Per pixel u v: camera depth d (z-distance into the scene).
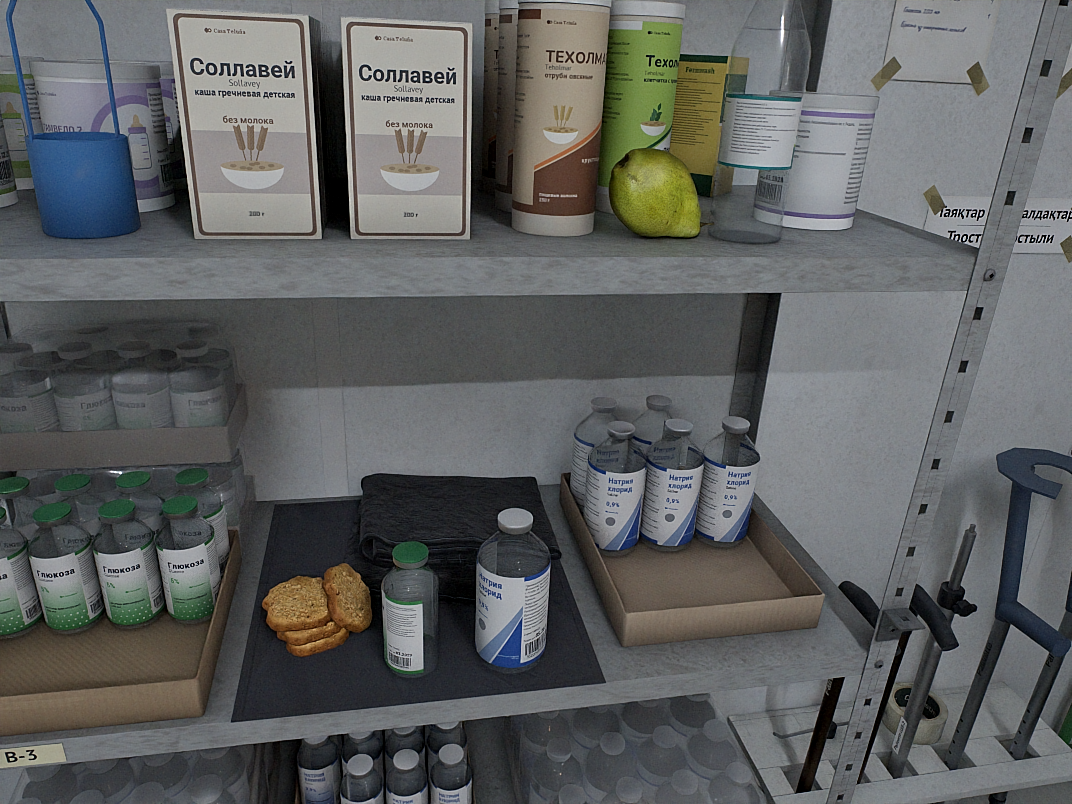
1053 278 1.173
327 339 1.000
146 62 0.738
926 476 0.751
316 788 1.075
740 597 0.913
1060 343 1.225
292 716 0.724
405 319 1.011
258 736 0.728
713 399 1.146
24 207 0.685
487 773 1.189
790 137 0.641
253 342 0.986
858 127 0.711
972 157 1.068
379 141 0.596
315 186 0.600
